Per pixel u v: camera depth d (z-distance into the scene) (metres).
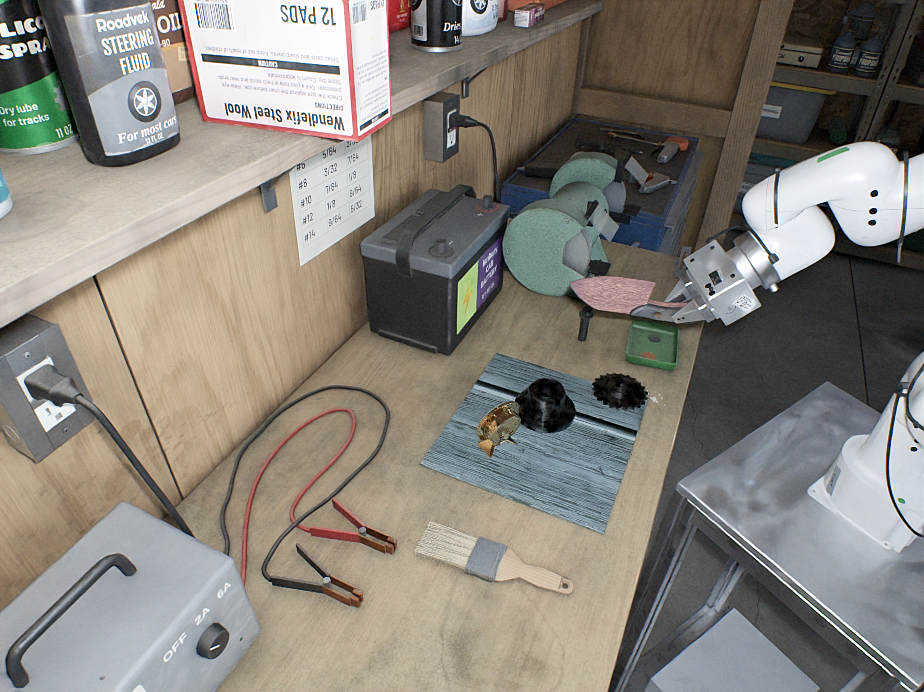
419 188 1.226
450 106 1.152
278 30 0.436
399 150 1.110
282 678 0.635
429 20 0.718
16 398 0.521
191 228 0.712
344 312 1.091
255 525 0.791
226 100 0.486
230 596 0.588
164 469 0.779
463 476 0.864
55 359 0.547
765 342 2.650
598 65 2.045
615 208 1.327
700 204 2.151
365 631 0.680
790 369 2.501
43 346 0.532
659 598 1.046
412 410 0.974
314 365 1.047
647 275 1.331
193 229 0.715
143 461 0.741
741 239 0.760
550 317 1.192
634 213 1.305
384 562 0.752
